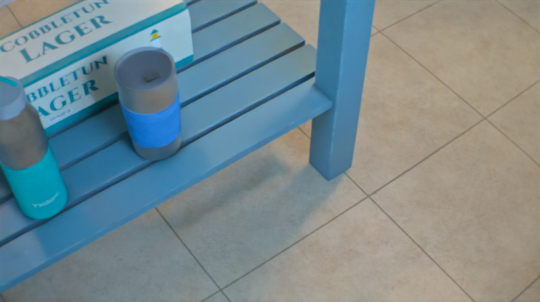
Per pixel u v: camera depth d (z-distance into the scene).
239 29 1.303
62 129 1.152
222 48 1.276
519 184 1.352
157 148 1.075
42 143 0.936
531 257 1.244
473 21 1.662
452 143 1.418
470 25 1.652
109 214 1.040
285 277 1.222
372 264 1.239
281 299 1.194
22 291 1.189
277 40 1.284
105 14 1.142
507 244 1.263
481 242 1.267
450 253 1.253
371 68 1.551
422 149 1.407
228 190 1.339
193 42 1.279
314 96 1.197
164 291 1.200
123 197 1.061
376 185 1.350
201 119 1.162
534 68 1.563
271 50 1.267
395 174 1.367
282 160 1.386
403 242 1.268
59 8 1.679
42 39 1.104
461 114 1.468
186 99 1.190
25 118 0.892
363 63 1.156
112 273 1.220
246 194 1.334
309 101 1.189
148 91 0.974
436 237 1.275
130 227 1.283
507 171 1.373
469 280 1.216
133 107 1.002
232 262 1.240
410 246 1.263
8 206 1.045
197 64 1.243
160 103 1.001
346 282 1.216
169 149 1.090
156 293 1.197
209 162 1.105
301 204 1.321
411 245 1.264
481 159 1.392
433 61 1.569
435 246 1.262
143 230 1.279
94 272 1.220
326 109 1.197
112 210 1.045
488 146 1.413
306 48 1.272
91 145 1.124
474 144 1.416
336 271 1.230
